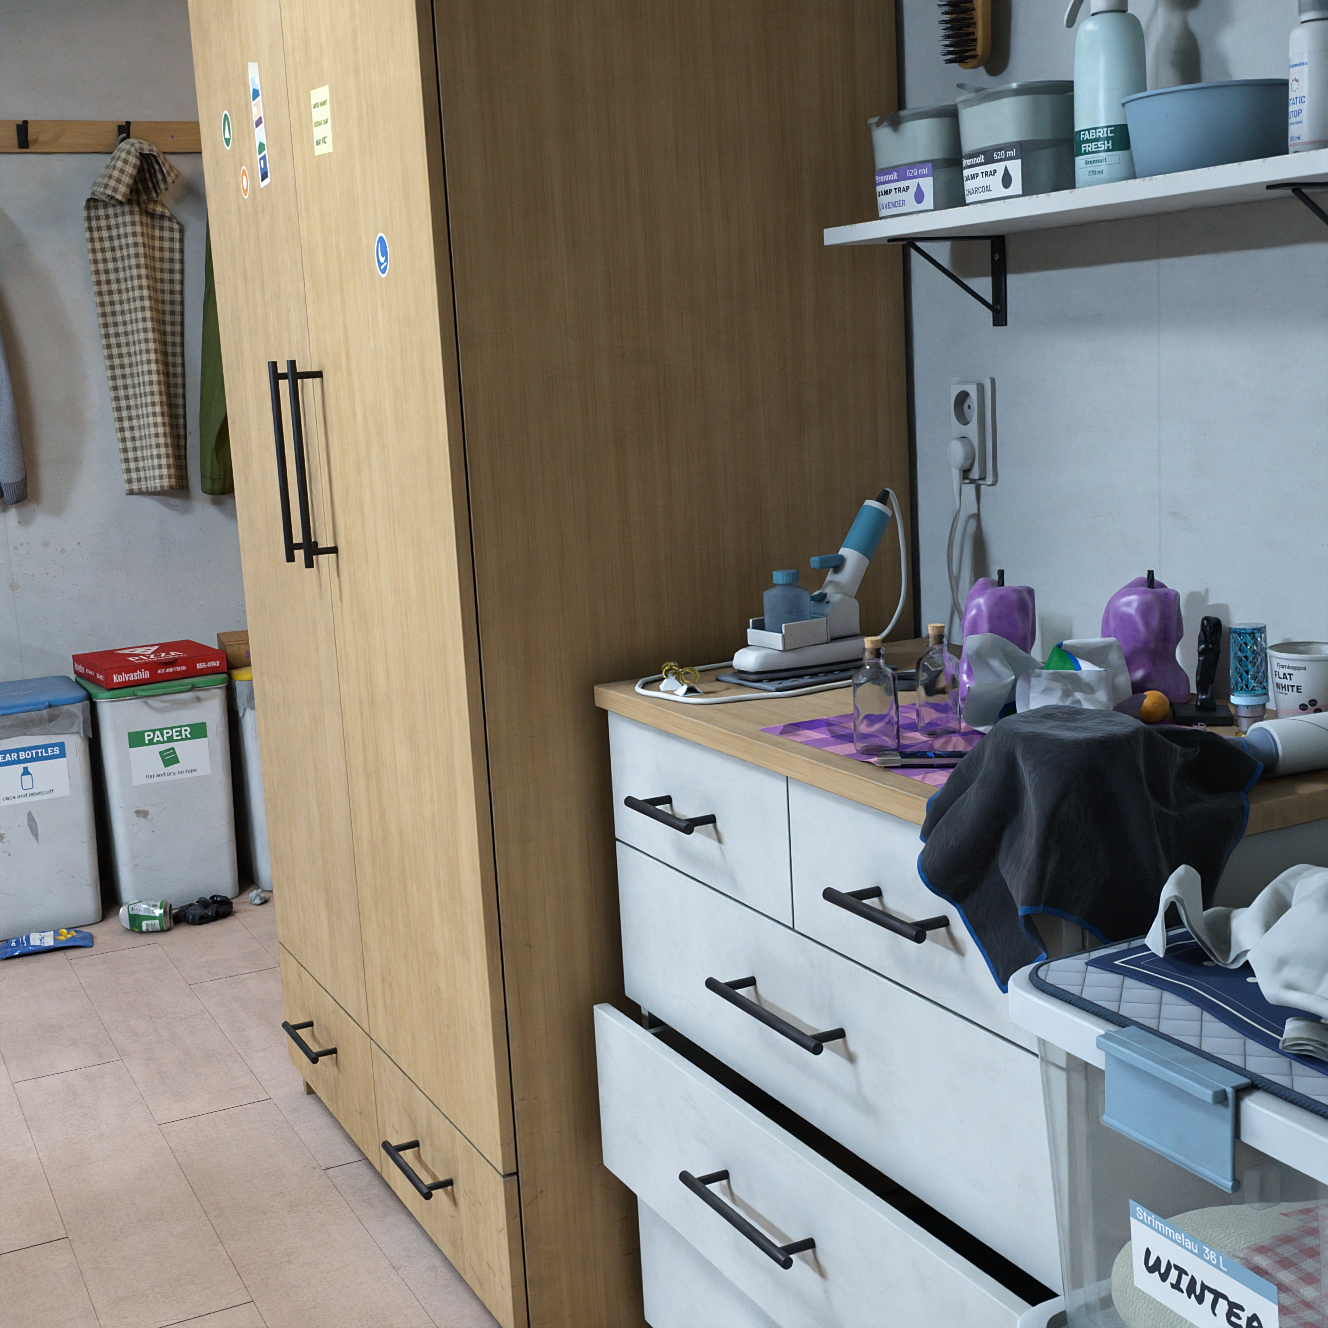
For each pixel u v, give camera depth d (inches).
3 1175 106.13
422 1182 85.74
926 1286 56.33
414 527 78.79
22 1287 92.84
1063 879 49.39
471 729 75.70
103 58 158.58
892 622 81.86
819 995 63.39
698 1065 79.52
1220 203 63.11
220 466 162.91
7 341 158.04
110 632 165.34
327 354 87.45
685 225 77.09
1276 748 54.52
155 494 165.55
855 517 82.96
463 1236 85.61
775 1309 66.16
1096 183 64.99
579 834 78.61
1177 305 67.49
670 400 77.86
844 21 79.30
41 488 160.94
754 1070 68.73
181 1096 116.35
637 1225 82.62
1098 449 72.53
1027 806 50.62
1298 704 59.92
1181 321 67.41
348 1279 91.84
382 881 90.46
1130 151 64.24
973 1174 55.97
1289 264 62.35
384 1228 97.06
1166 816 50.95
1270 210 62.81
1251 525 65.51
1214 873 51.31
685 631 79.69
